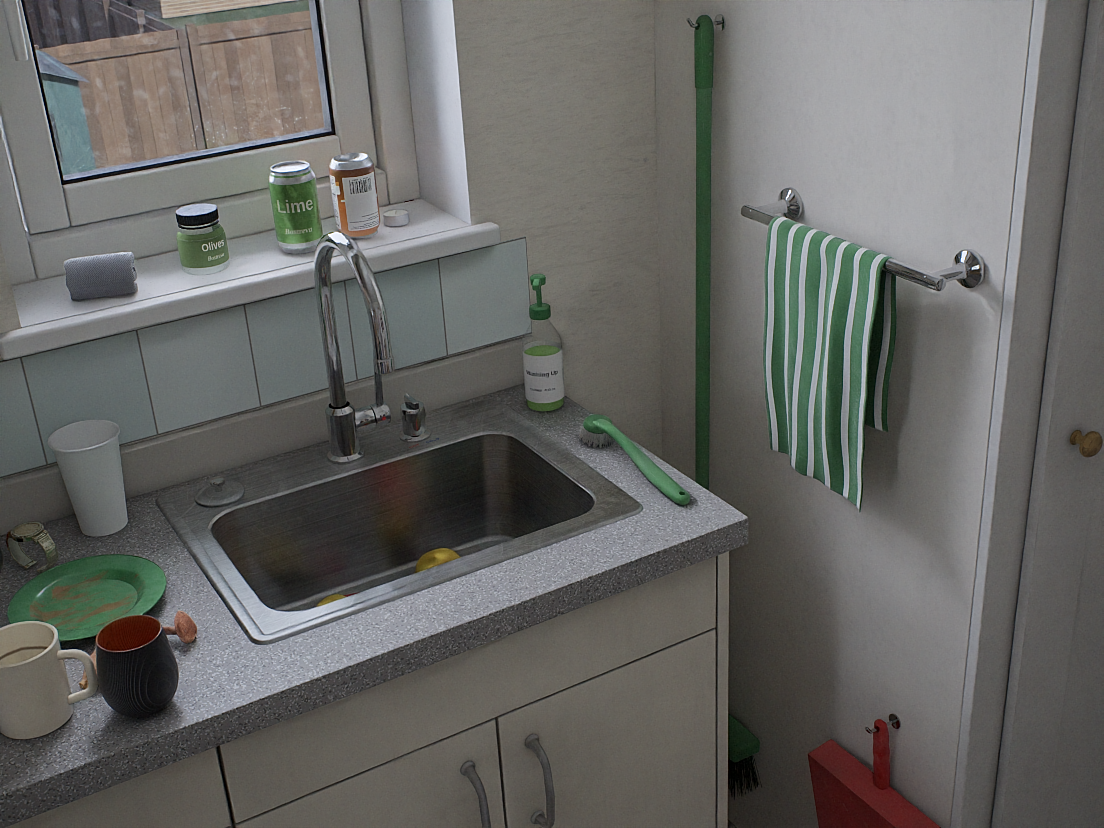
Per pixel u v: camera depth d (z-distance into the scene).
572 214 2.109
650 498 1.803
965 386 1.689
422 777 1.674
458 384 2.091
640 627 1.774
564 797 1.817
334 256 1.928
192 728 1.429
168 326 1.837
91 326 1.757
